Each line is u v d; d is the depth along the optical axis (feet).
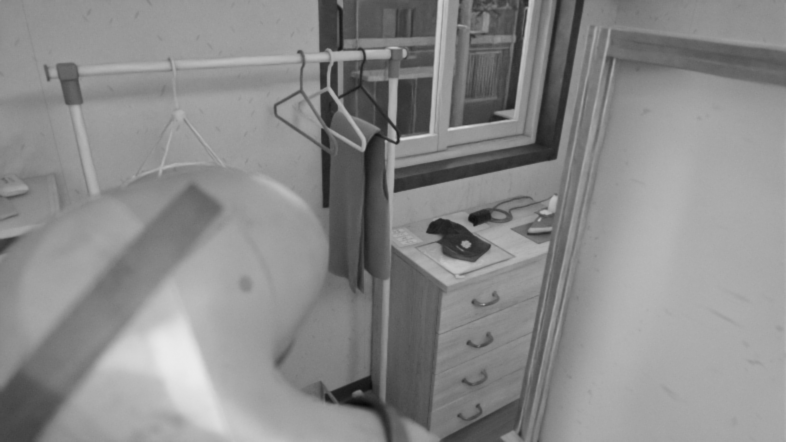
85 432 0.644
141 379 0.679
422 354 6.175
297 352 6.654
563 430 3.492
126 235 0.762
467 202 7.316
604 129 2.728
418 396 6.480
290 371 6.713
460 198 7.208
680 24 6.790
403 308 6.327
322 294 6.513
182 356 0.719
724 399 2.528
